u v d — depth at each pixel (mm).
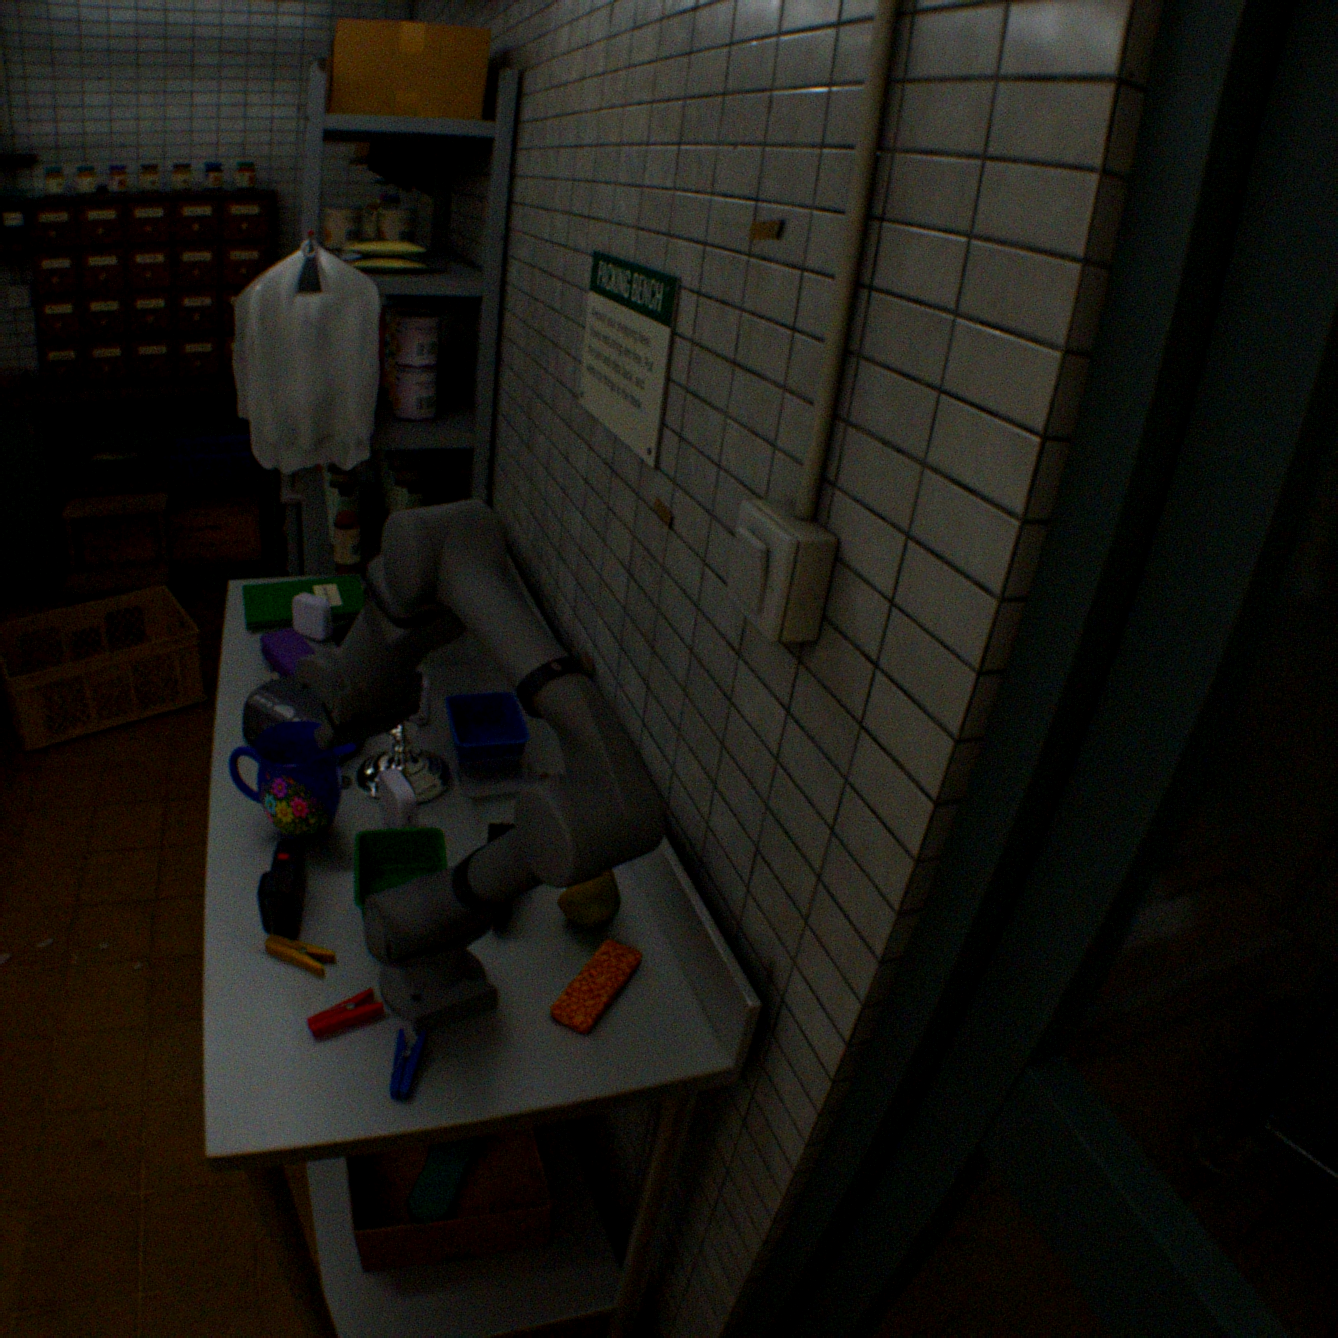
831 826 734
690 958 948
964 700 571
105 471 3182
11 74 2614
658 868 1020
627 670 1168
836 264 660
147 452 3407
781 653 793
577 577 1344
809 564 693
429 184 2353
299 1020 843
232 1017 831
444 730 1316
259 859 1033
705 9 809
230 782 1149
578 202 1229
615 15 1040
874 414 637
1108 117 402
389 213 2010
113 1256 1294
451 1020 866
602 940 995
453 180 2171
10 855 2086
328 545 2048
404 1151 1364
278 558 3544
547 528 1483
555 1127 1454
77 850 2150
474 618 605
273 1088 769
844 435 675
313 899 991
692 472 939
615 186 1087
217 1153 699
